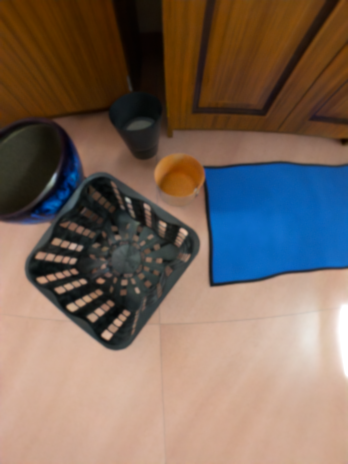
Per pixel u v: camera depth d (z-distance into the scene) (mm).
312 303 500
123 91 488
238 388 464
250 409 452
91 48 351
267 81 347
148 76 647
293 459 429
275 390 459
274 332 490
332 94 368
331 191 552
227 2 224
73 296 395
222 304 507
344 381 458
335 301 498
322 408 447
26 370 477
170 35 260
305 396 453
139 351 488
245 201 549
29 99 465
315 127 479
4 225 556
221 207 547
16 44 334
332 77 324
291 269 513
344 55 288
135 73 526
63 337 495
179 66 321
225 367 476
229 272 516
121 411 457
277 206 544
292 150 583
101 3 284
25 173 486
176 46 279
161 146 589
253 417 447
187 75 343
